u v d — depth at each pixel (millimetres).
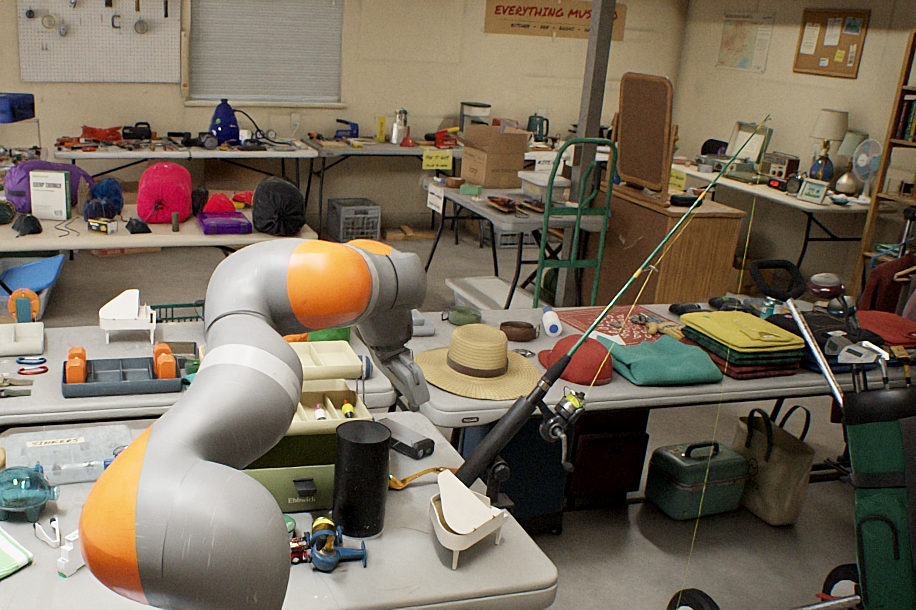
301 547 1611
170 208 4064
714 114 7362
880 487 2036
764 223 6890
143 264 6288
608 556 3056
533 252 7085
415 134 7426
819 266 6371
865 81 5849
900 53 5562
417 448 2001
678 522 3282
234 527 960
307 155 6419
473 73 7349
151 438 1053
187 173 4246
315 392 1976
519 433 2946
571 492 3302
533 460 3005
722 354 2594
